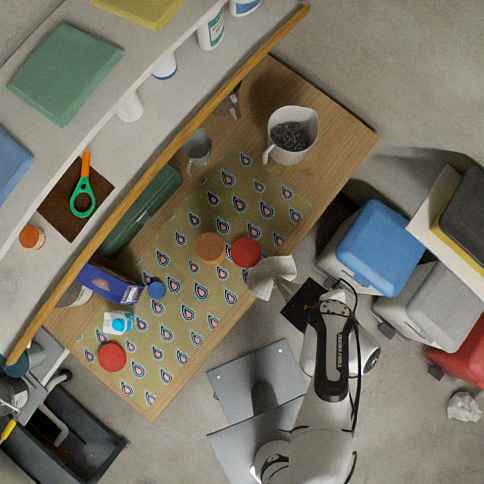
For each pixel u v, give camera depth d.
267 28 0.936
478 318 1.627
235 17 0.939
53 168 0.571
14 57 0.591
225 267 1.278
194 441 2.087
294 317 1.037
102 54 0.581
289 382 2.111
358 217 1.656
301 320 1.020
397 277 1.619
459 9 0.667
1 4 0.488
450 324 1.601
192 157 1.312
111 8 0.592
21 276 0.874
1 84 0.586
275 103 1.332
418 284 1.699
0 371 1.412
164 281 1.272
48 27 0.597
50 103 0.573
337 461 0.579
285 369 2.118
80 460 1.989
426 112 1.069
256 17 0.940
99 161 0.900
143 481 2.058
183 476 2.065
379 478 2.066
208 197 1.298
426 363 2.133
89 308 1.264
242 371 2.115
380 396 2.116
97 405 2.101
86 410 2.097
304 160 1.313
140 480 2.059
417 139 1.221
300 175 1.308
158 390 1.240
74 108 0.573
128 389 1.239
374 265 1.623
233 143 1.317
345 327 0.787
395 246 1.631
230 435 1.205
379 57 1.010
